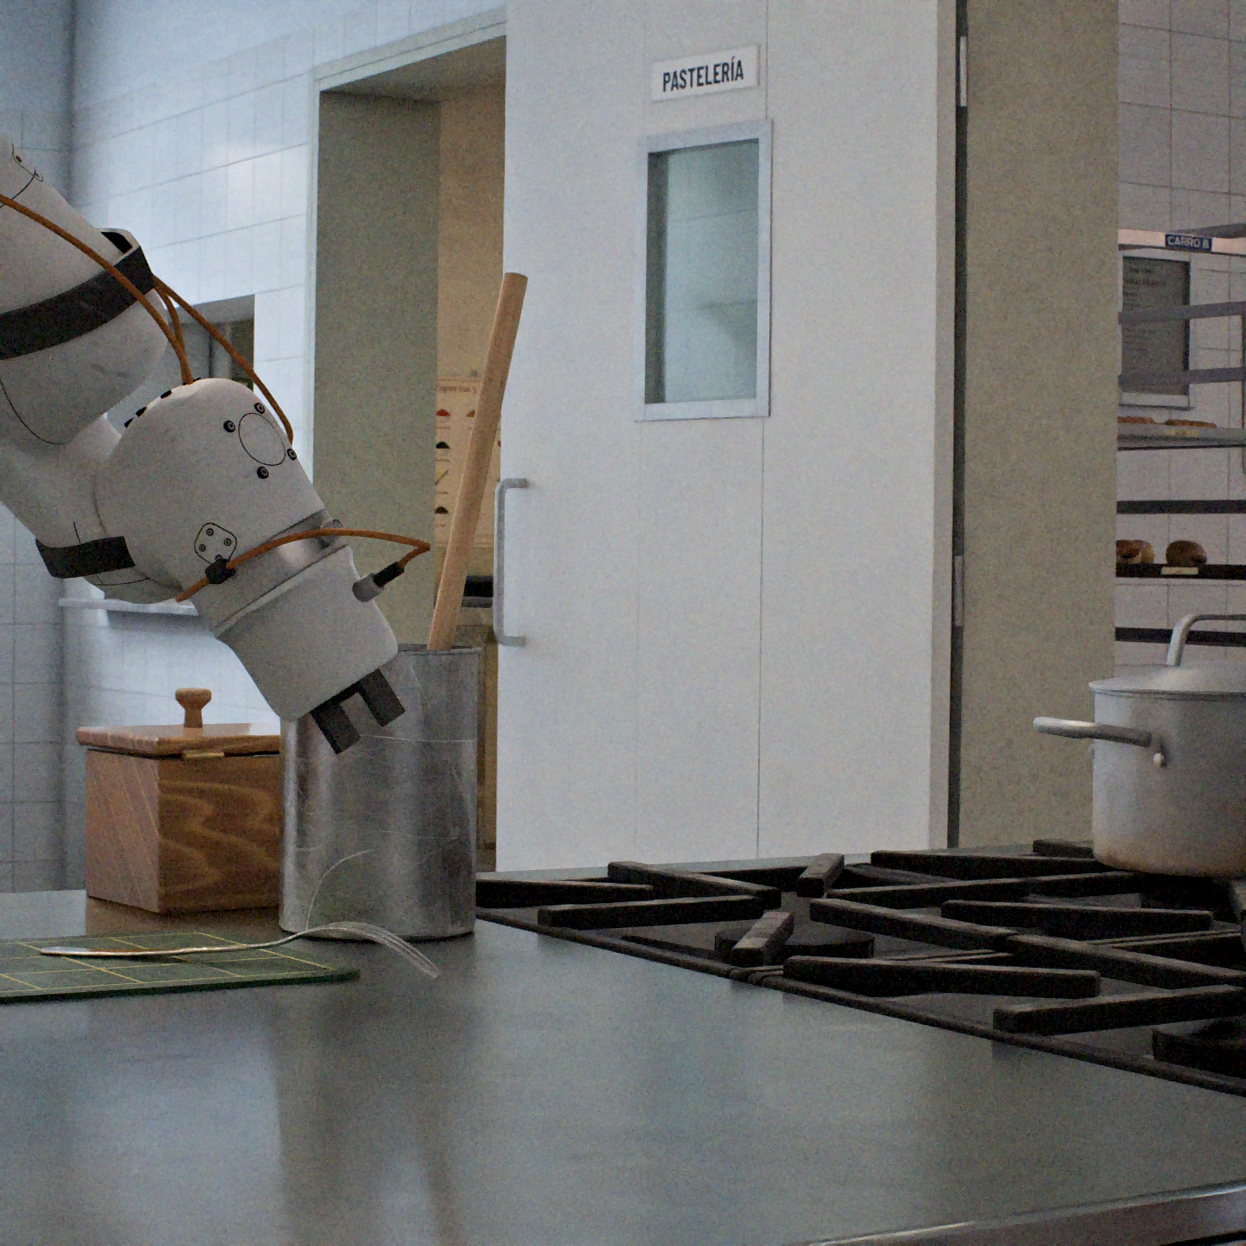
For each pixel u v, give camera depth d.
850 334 4.355
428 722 1.530
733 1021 1.283
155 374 7.303
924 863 1.892
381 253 6.249
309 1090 1.104
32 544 7.464
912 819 4.266
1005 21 4.294
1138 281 5.518
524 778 4.937
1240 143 5.654
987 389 4.291
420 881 1.529
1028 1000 1.483
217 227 6.647
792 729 4.453
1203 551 4.903
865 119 4.327
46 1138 1.000
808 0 4.415
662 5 4.665
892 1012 1.309
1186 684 1.767
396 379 6.275
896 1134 1.033
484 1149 1.000
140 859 1.644
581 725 4.824
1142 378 5.123
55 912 1.623
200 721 1.720
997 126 4.290
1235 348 5.657
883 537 4.307
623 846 4.747
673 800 4.656
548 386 4.884
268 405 6.398
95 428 1.440
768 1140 1.021
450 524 10.196
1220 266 5.633
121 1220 0.879
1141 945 1.522
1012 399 4.314
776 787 4.480
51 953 1.429
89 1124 1.027
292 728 1.543
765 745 4.497
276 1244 0.854
